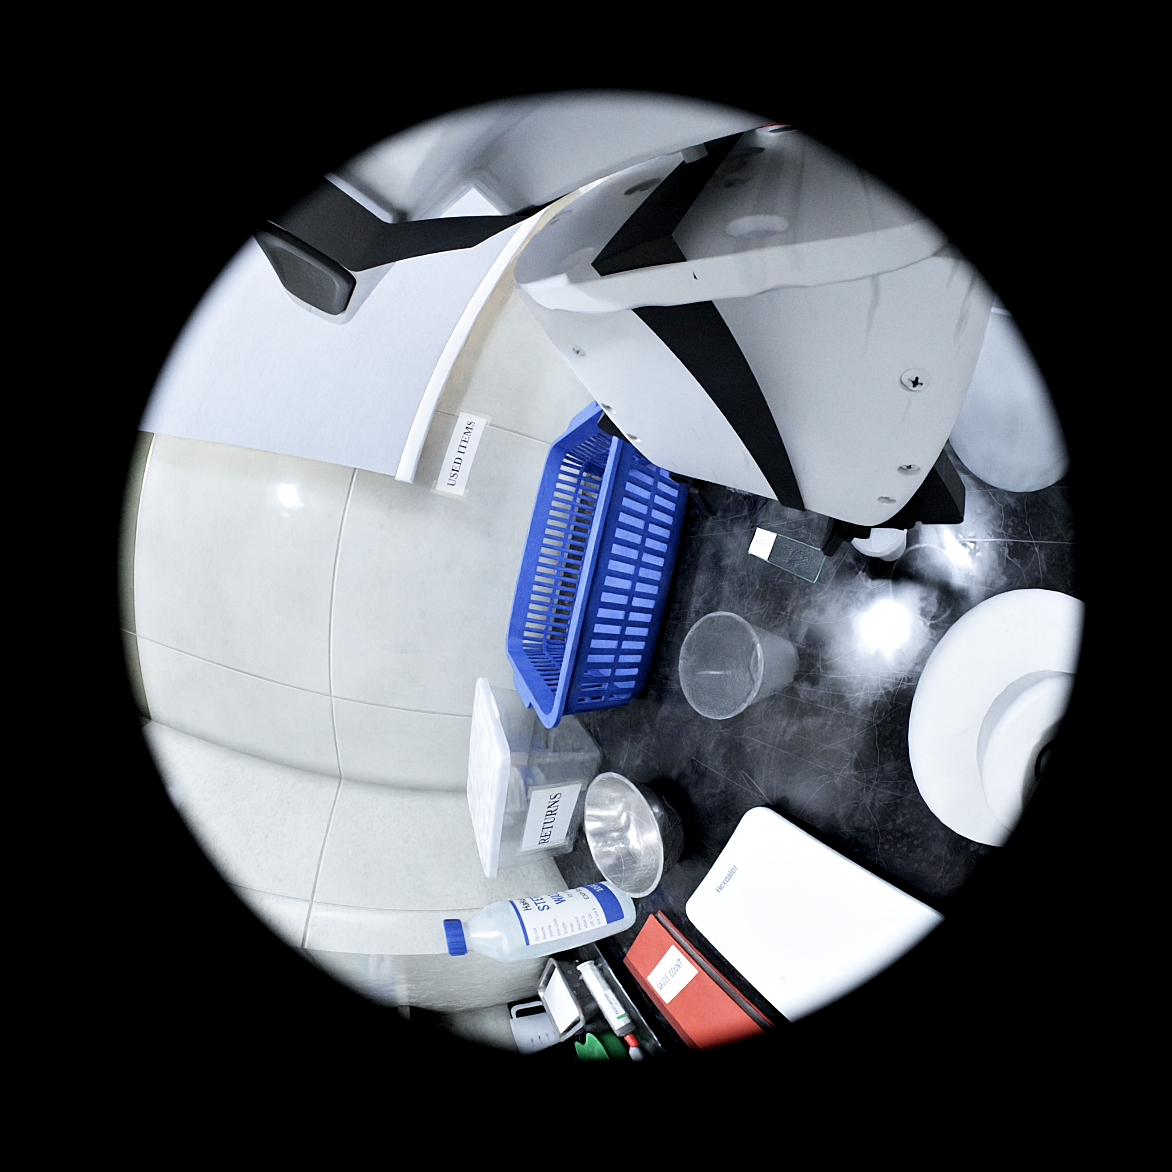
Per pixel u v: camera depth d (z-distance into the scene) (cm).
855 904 8.0
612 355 5.6
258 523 35.1
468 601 57.6
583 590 27.6
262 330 23.6
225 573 31.6
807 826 14.9
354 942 14.4
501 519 58.7
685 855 23.1
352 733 47.3
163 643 21.9
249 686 34.9
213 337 17.5
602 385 7.2
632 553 43.2
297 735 40.6
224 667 31.6
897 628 14.0
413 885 29.5
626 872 24.8
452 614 56.3
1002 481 7.1
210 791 19.1
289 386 30.2
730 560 28.5
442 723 56.9
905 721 11.9
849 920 7.6
